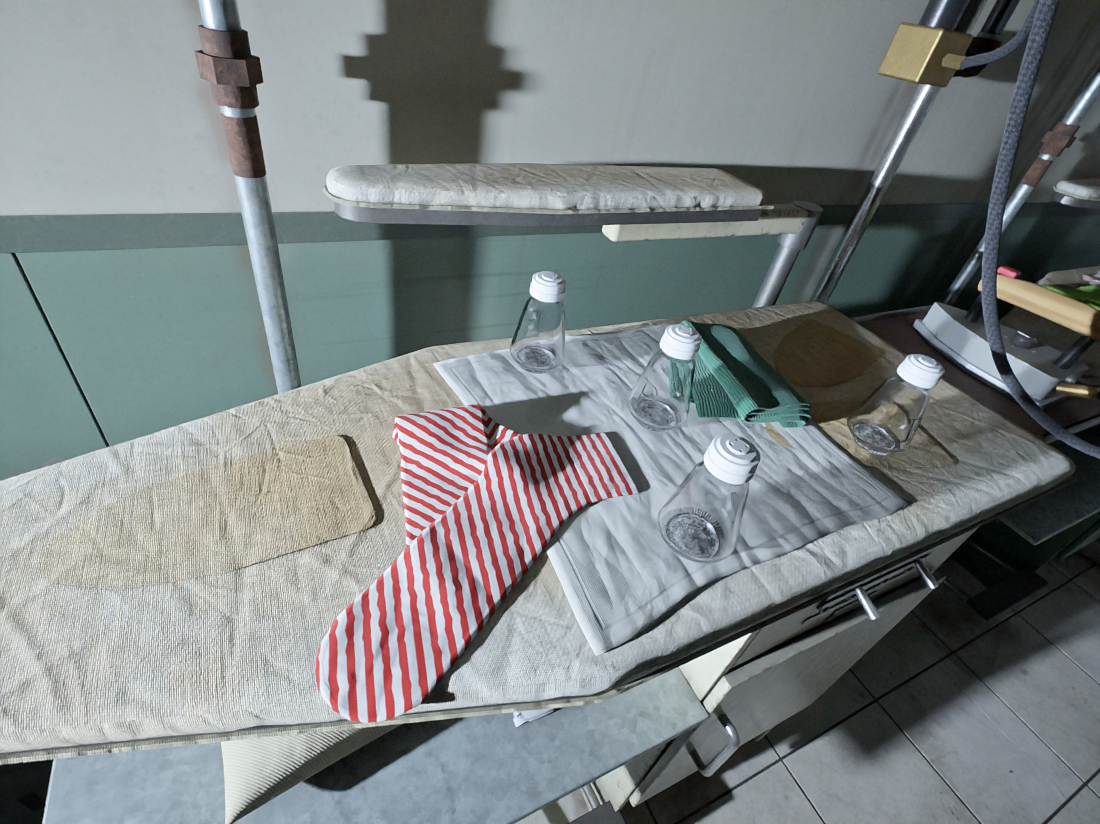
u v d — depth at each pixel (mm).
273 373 690
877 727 1271
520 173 571
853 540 465
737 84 718
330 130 550
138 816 489
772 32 693
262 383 692
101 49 444
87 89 455
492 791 544
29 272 516
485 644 346
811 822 1099
